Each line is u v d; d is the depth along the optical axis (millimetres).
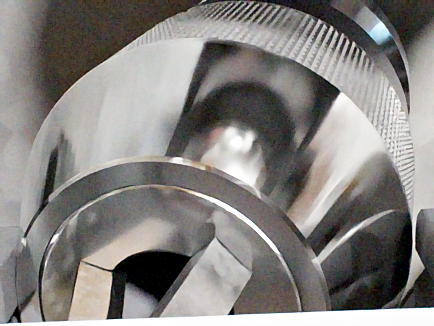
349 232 96
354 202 98
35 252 97
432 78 176
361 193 99
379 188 102
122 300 96
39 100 197
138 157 91
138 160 91
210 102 97
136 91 101
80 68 192
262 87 100
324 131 99
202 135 93
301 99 101
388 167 105
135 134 94
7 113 199
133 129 95
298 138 97
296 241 90
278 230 90
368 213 100
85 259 96
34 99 197
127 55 108
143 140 93
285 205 90
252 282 93
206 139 92
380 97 119
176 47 105
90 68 191
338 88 107
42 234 96
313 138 98
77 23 188
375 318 58
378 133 105
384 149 105
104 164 92
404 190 107
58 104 112
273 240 91
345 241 95
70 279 98
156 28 125
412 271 191
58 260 97
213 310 86
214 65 102
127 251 95
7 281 97
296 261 91
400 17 173
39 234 96
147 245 94
